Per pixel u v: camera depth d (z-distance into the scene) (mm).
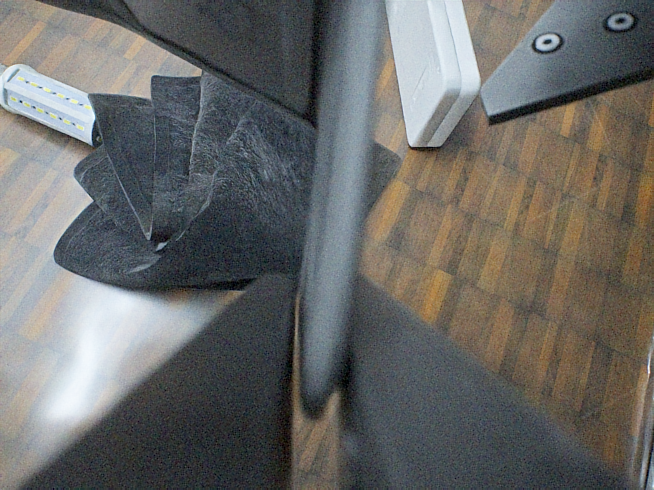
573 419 325
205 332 56
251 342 52
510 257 360
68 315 305
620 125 417
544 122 407
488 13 441
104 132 312
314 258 64
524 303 349
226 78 163
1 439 277
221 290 321
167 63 377
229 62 147
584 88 110
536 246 366
